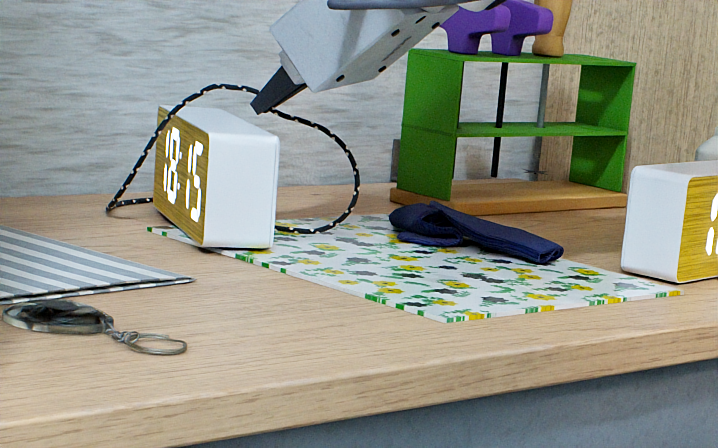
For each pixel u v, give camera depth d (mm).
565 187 1547
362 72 1202
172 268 1092
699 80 1552
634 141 1607
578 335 1025
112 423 787
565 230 1393
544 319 1059
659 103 1584
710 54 1541
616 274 1213
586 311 1095
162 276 1044
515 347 979
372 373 898
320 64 1158
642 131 1600
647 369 1067
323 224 1288
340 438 908
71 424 771
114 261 1077
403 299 1059
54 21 1296
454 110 1384
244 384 844
